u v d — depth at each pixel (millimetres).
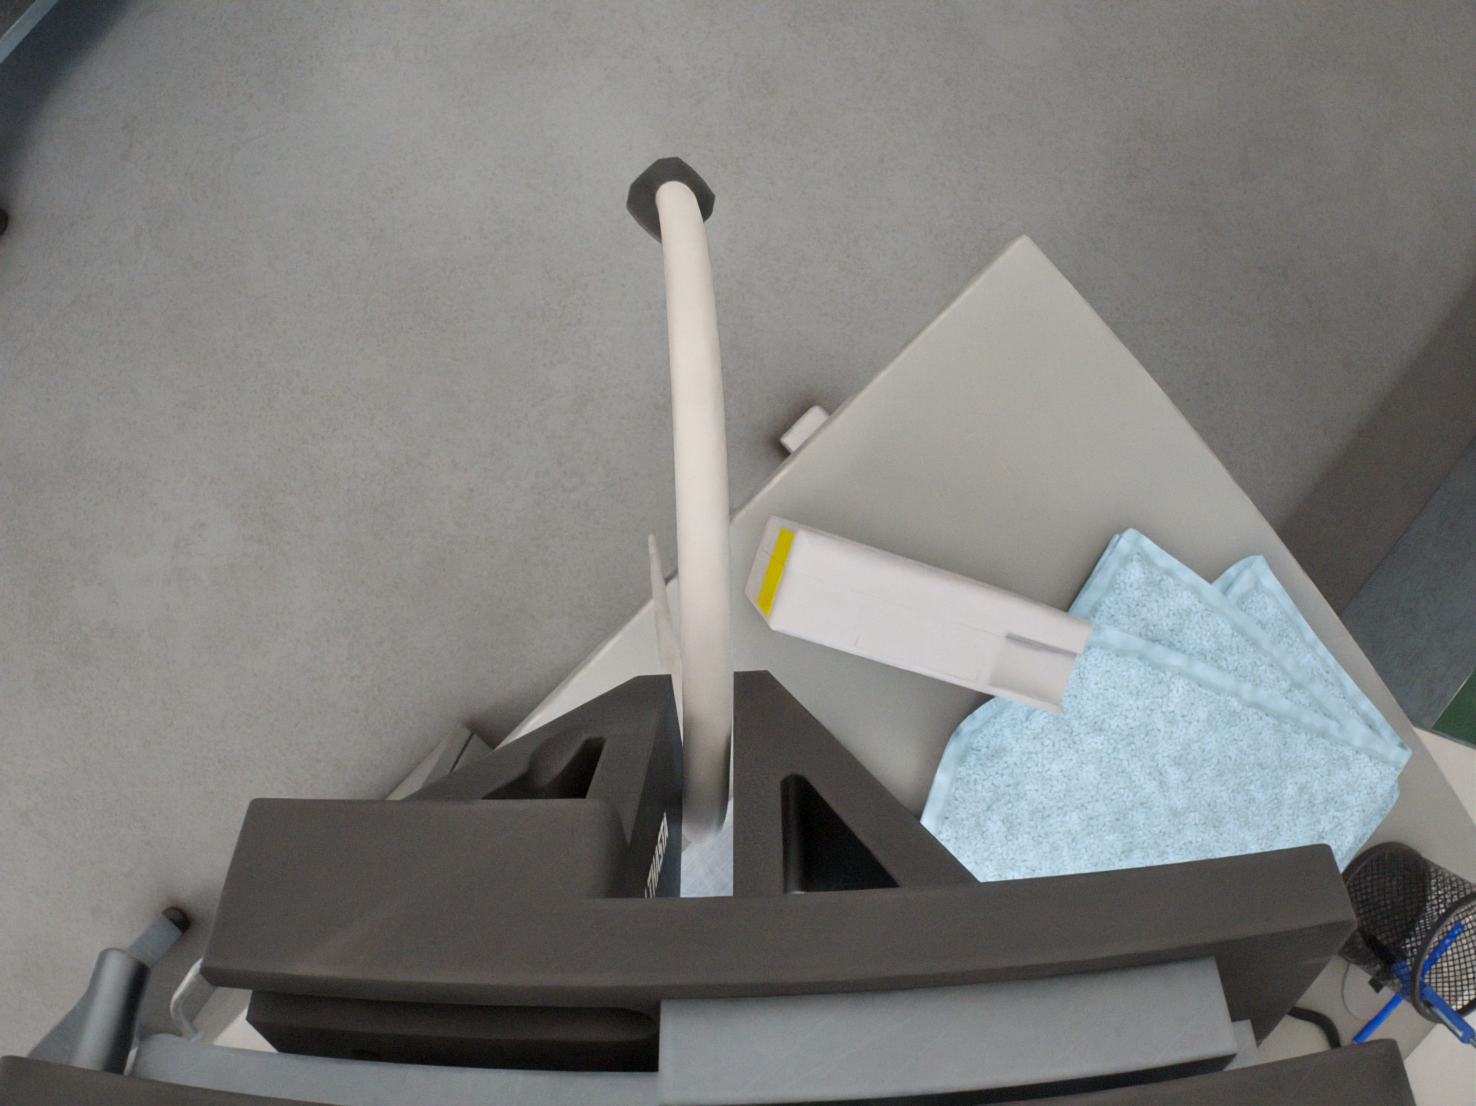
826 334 1244
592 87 1184
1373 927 524
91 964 1217
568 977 70
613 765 102
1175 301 1287
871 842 106
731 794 523
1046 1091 66
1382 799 523
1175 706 510
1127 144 1260
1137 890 72
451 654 1233
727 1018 70
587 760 111
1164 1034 66
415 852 78
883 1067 66
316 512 1199
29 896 1199
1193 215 1279
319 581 1207
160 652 1192
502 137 1179
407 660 1228
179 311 1155
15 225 1115
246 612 1201
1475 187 1325
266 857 77
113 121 1118
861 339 1249
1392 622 1233
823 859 119
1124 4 1241
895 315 1250
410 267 1183
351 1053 81
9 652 1168
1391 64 1291
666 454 1238
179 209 1142
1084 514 529
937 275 1251
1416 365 1338
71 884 1204
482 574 1228
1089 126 1252
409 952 71
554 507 1230
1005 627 425
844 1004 70
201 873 1224
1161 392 527
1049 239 1261
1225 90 1267
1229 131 1273
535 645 1243
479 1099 70
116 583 1178
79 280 1134
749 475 1250
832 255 1235
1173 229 1277
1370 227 1310
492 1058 79
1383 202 1309
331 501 1200
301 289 1171
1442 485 1341
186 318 1157
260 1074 71
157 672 1194
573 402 1220
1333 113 1288
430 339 1194
